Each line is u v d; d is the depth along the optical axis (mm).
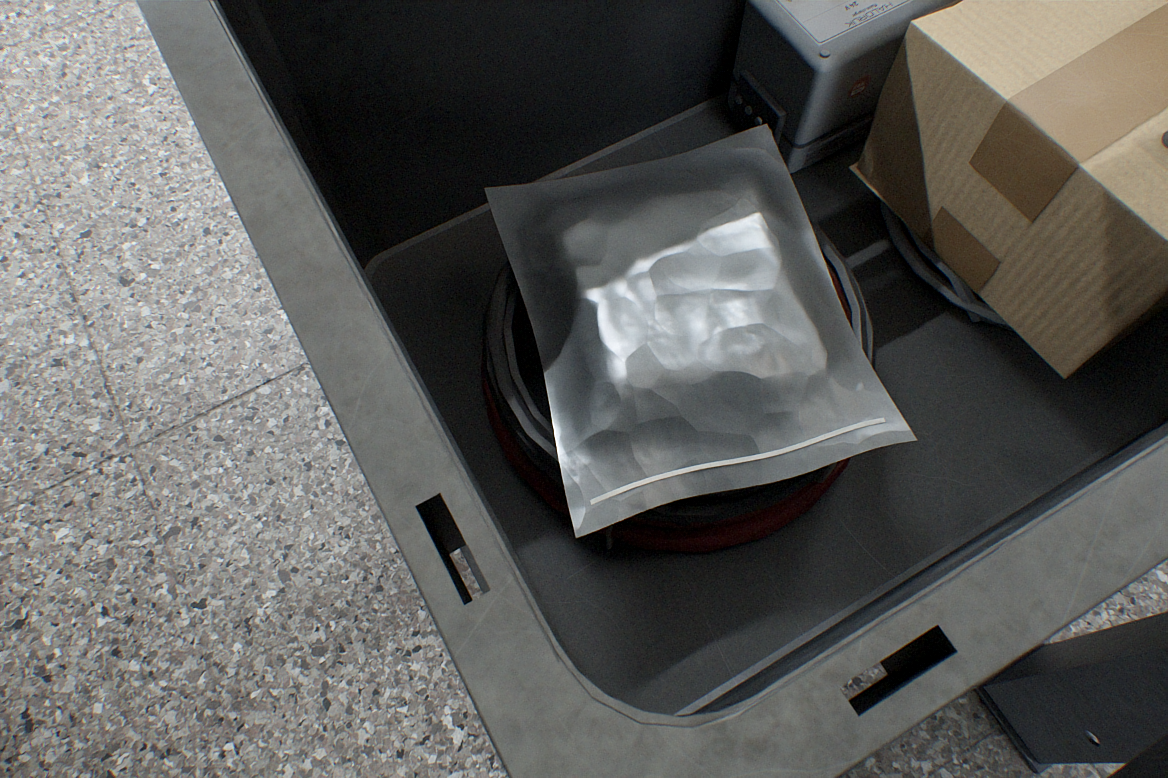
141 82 656
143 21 684
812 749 153
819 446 410
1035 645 160
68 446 529
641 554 474
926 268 530
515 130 533
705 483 410
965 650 160
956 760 443
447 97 480
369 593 486
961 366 518
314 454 523
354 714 459
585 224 447
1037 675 397
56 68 665
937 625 162
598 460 408
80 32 681
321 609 483
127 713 462
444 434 182
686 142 596
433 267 557
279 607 484
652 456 411
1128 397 507
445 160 522
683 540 455
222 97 222
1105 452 491
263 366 550
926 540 474
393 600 484
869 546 473
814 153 568
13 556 501
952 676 158
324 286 197
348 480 516
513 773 153
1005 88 412
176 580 492
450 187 546
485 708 158
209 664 472
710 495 422
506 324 465
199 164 621
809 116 528
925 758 443
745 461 411
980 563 167
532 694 158
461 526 172
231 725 458
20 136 636
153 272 582
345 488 513
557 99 529
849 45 496
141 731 458
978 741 446
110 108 646
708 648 452
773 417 415
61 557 500
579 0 471
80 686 469
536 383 520
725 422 413
